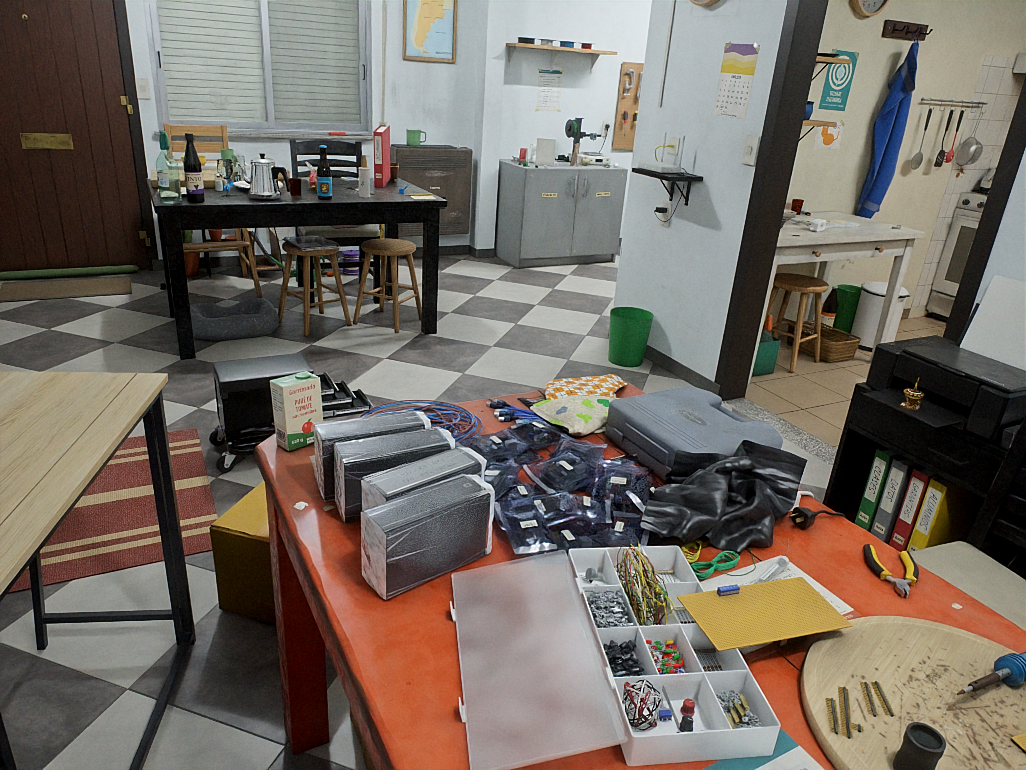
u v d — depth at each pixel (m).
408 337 4.052
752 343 3.459
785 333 3.933
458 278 5.241
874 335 4.295
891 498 2.362
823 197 4.227
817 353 4.077
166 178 3.228
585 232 5.724
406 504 0.995
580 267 5.771
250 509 1.947
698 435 1.306
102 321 3.974
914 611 1.029
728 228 3.327
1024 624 1.431
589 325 4.451
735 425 1.354
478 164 5.579
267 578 1.882
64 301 4.235
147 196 4.741
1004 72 4.514
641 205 3.870
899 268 3.904
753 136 3.117
